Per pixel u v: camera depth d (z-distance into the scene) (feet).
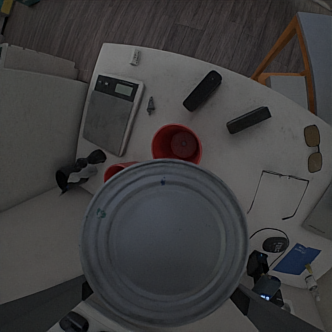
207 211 0.278
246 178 1.183
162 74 1.163
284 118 0.965
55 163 1.472
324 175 0.941
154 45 3.703
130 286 0.205
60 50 4.695
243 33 2.917
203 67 1.053
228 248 0.253
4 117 0.742
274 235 1.219
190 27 3.267
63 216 1.310
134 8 3.456
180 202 0.279
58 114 1.251
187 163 0.308
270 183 1.126
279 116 0.975
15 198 1.063
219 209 0.283
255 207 1.217
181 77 1.126
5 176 0.905
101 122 1.366
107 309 0.742
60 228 1.174
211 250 0.249
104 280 0.200
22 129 0.941
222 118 1.122
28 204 1.190
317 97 0.927
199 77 1.086
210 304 0.204
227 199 0.292
